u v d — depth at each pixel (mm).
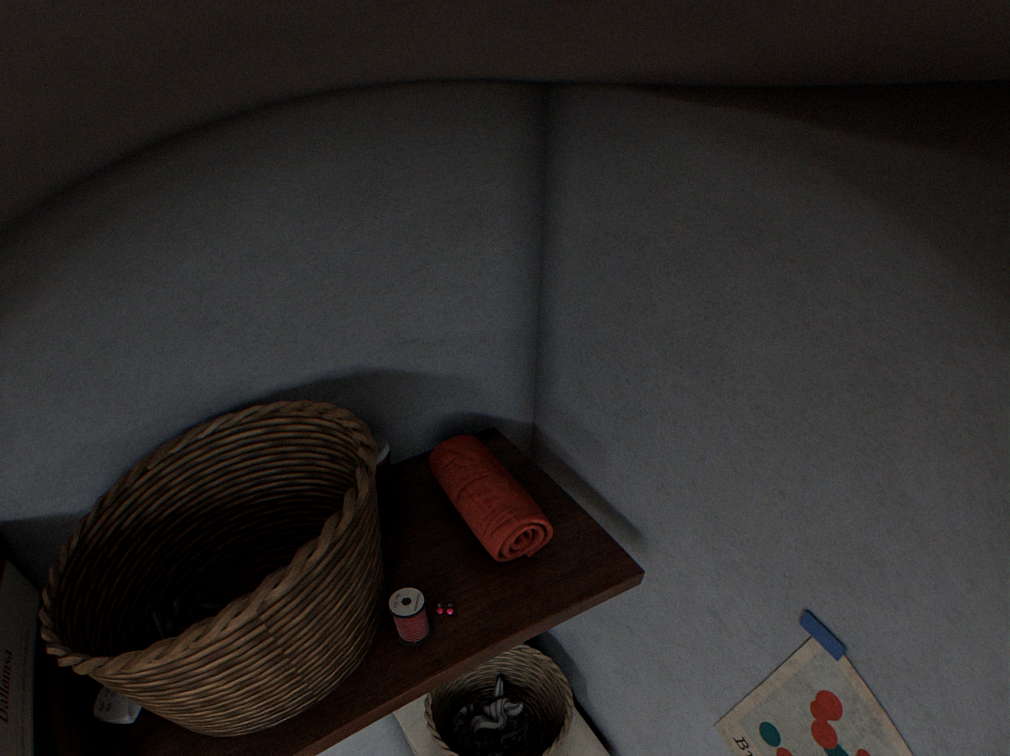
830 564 344
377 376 432
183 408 341
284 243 246
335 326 356
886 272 128
